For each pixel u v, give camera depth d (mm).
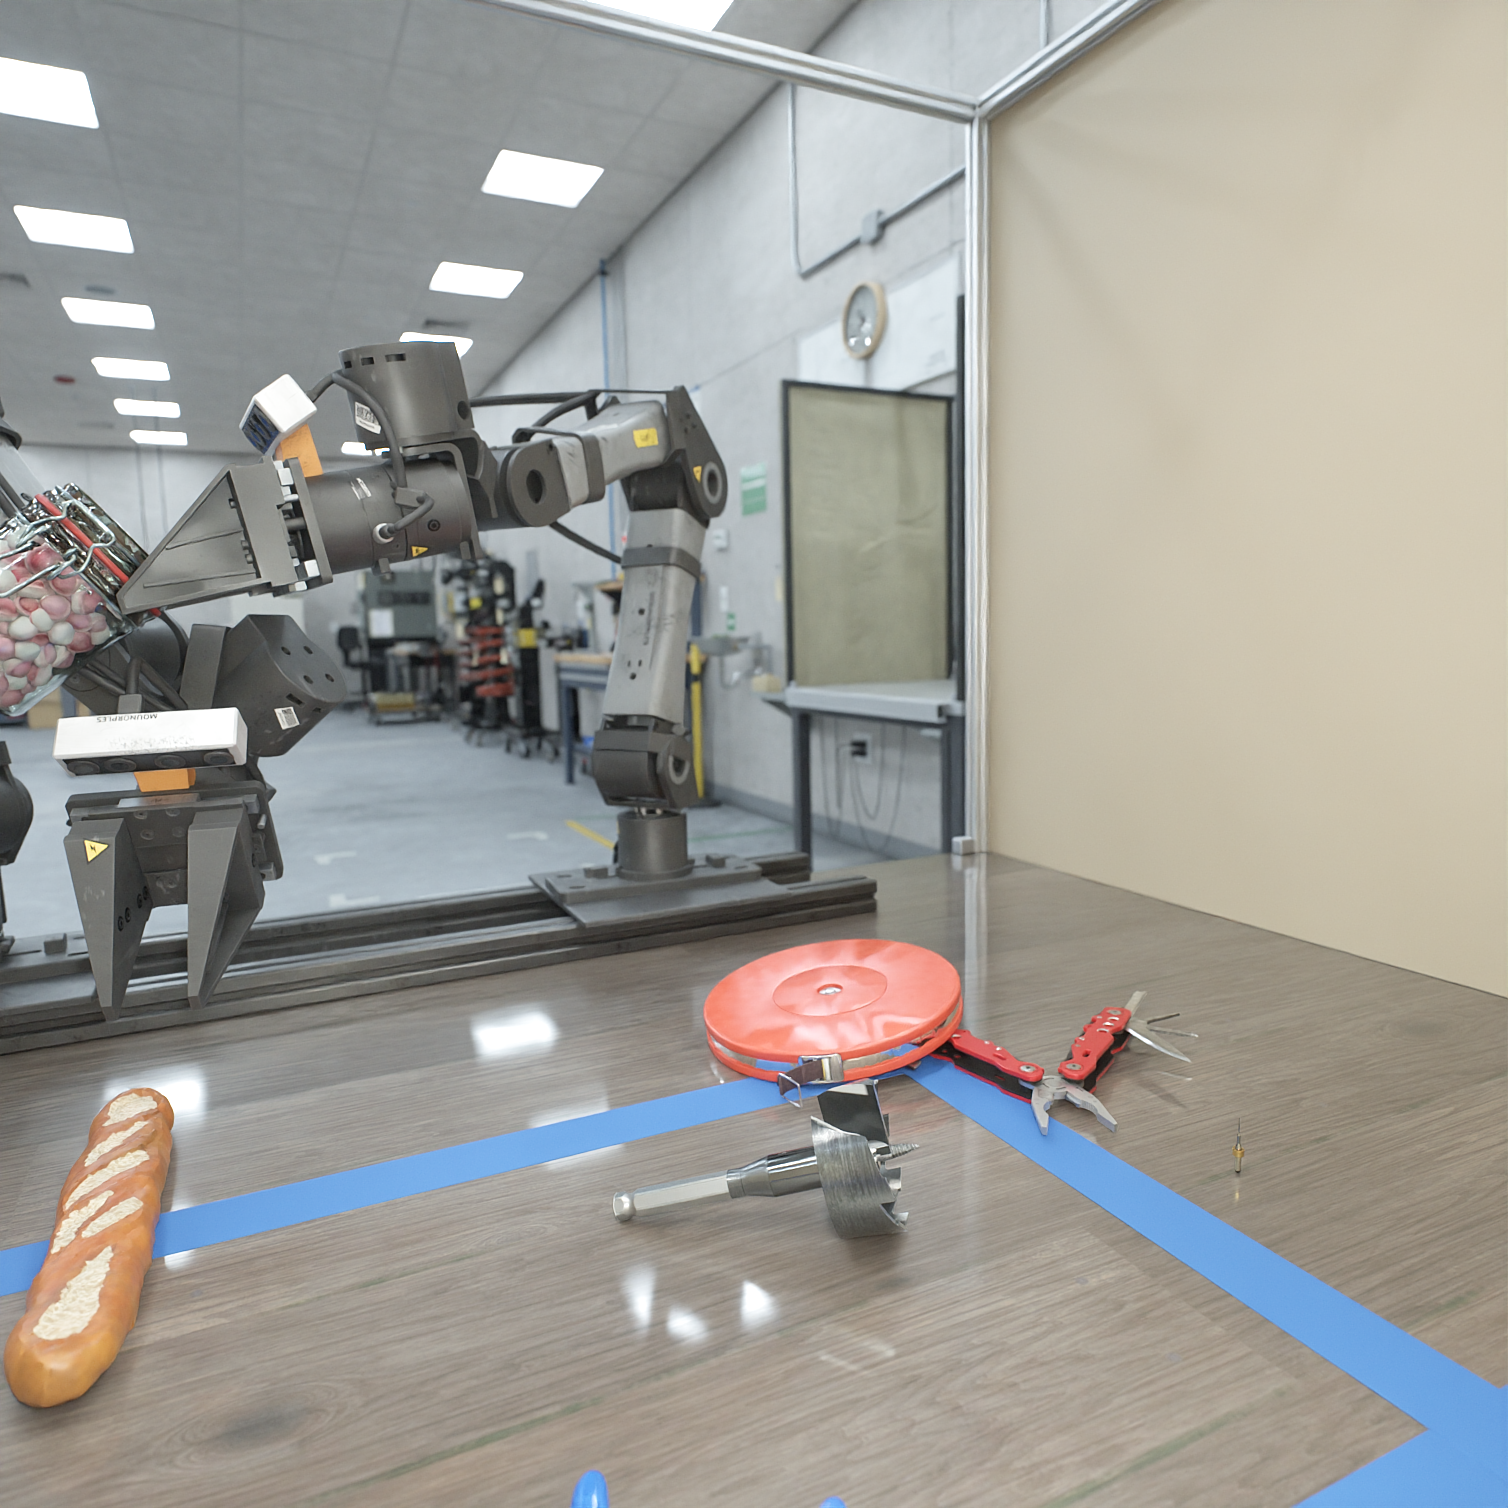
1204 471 913
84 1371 357
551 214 6309
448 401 654
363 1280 431
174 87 4768
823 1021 631
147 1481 330
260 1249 455
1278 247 834
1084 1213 468
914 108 1100
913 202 3955
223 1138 557
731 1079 616
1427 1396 354
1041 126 1062
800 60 1025
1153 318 951
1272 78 829
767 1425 348
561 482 765
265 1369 380
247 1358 386
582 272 7333
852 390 3143
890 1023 615
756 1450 337
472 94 4891
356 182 5807
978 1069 613
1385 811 787
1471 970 738
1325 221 798
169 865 598
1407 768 770
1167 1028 679
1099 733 1047
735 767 5813
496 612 9342
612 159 5594
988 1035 674
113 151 5377
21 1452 343
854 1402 357
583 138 5350
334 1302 417
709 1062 641
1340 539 804
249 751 643
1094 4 3123
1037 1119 541
